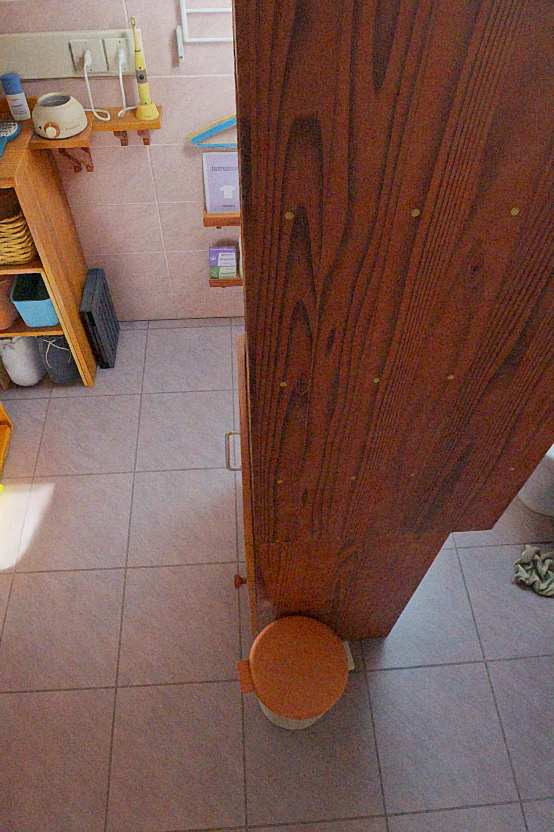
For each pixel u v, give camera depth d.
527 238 0.521
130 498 1.828
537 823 1.319
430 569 1.700
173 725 1.441
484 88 0.410
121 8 1.428
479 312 0.595
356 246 0.517
